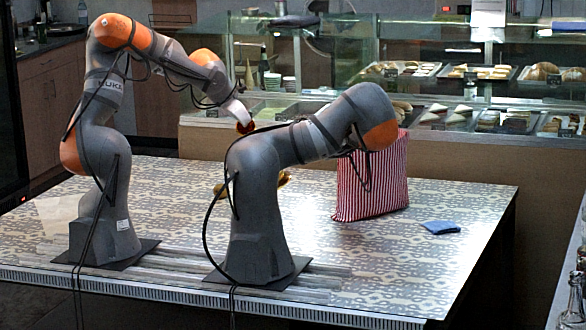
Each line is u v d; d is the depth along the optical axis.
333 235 3.917
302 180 4.548
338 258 3.705
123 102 7.856
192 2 7.432
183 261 3.657
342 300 3.373
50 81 7.031
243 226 3.427
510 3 6.288
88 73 3.675
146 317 4.533
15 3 7.490
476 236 3.855
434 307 3.299
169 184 4.563
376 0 6.996
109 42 3.681
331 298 3.391
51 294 5.381
